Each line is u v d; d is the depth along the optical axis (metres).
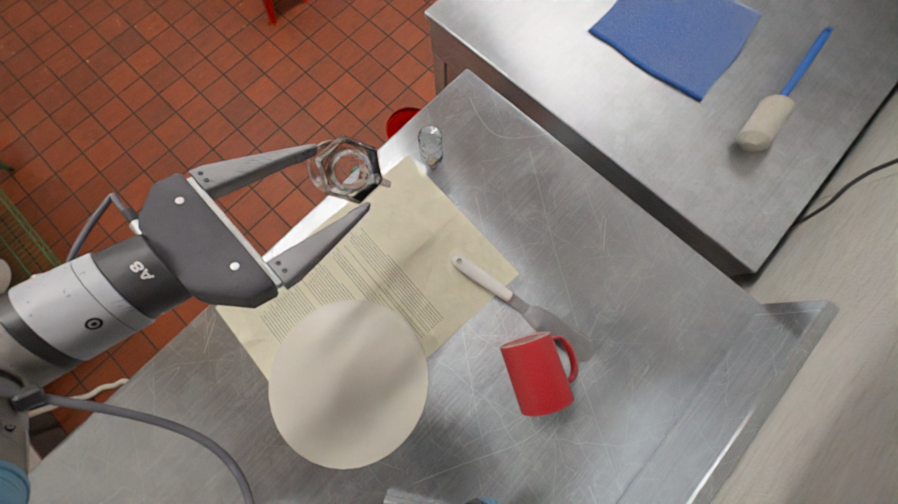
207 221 0.266
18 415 0.174
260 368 0.528
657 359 0.532
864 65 0.653
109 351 1.394
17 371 0.193
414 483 0.493
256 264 0.264
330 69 1.696
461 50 0.691
